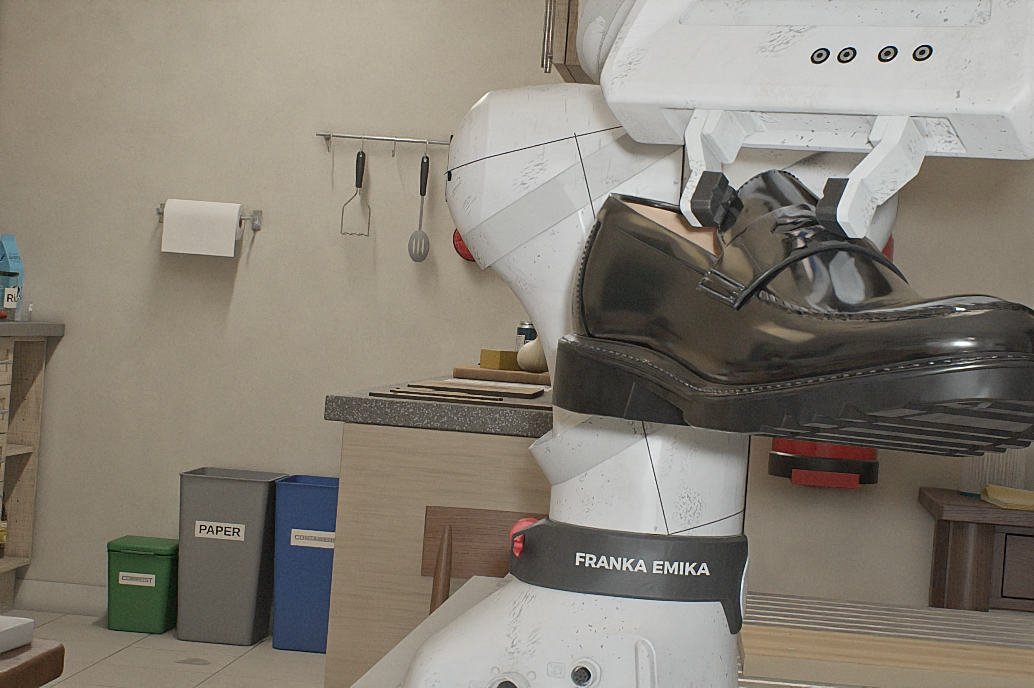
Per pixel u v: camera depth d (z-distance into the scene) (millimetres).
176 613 6981
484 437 3322
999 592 2928
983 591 2914
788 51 916
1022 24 861
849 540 3222
